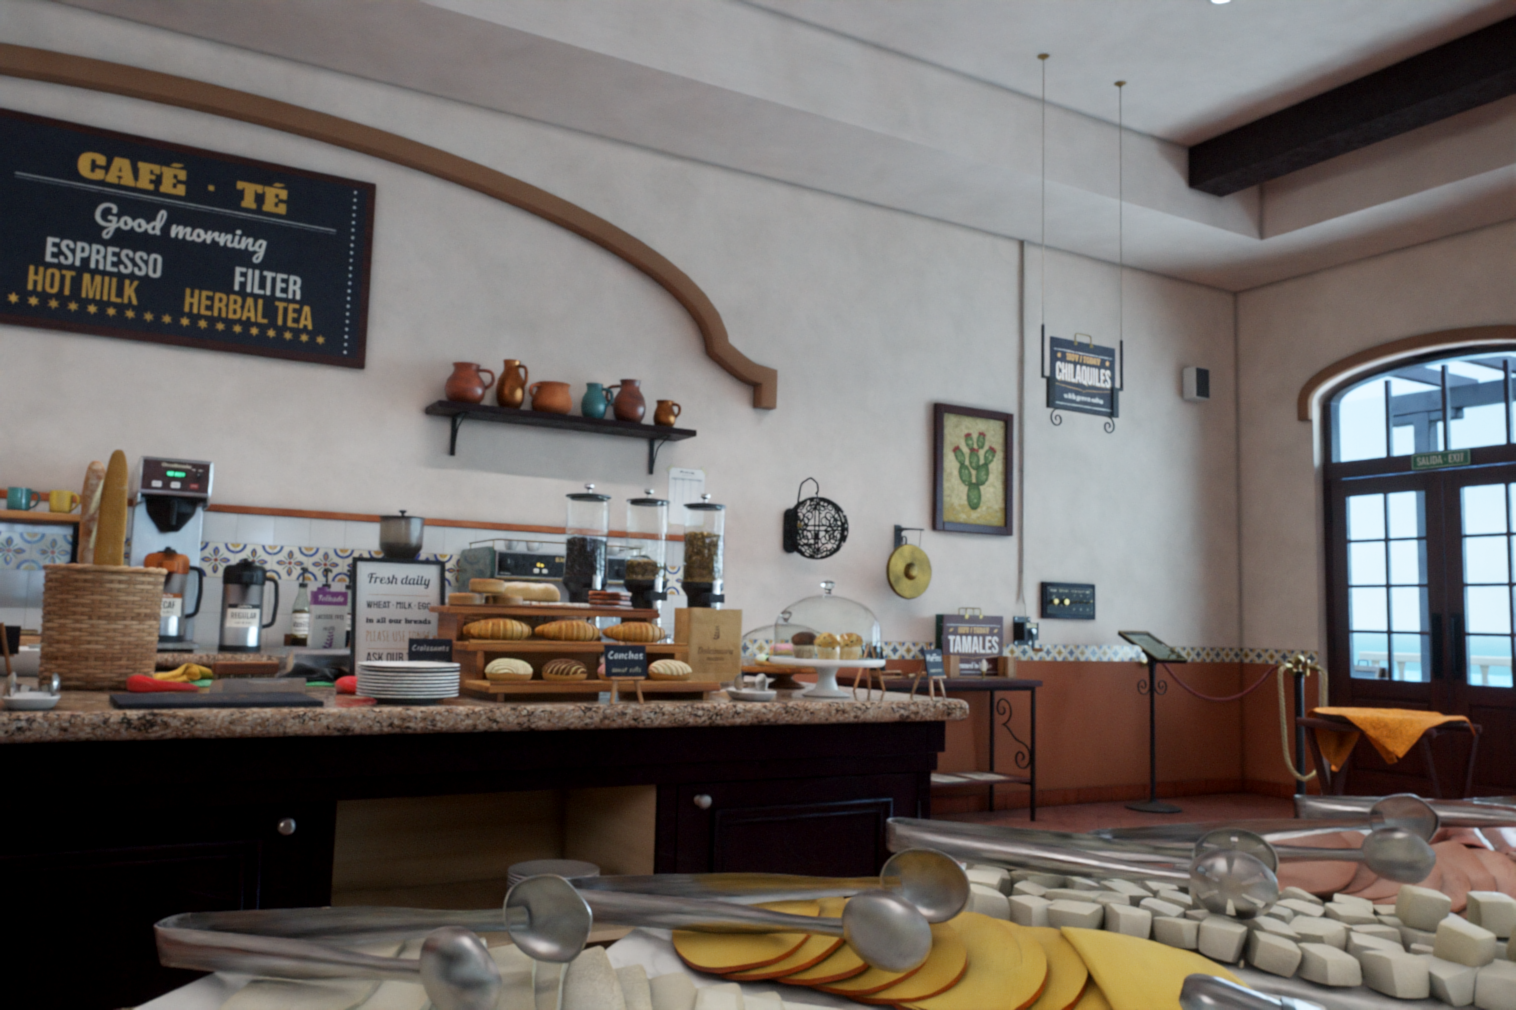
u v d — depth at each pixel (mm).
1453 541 7157
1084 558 7598
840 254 6800
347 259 5364
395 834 2780
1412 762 7276
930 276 7127
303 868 2153
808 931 515
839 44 5843
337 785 2183
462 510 5573
